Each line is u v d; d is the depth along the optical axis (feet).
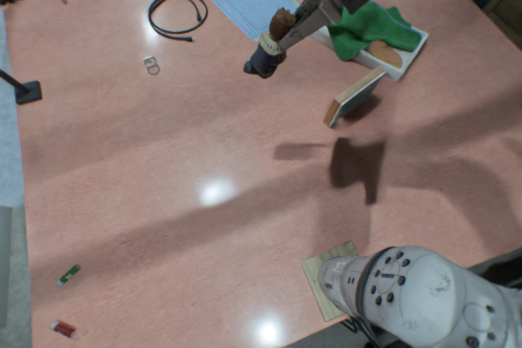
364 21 2.166
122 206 1.894
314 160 1.990
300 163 1.984
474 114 2.100
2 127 4.838
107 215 1.873
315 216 1.846
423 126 2.073
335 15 0.910
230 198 1.901
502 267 3.896
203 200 1.899
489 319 0.641
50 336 1.626
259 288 1.694
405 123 2.085
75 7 2.573
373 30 2.308
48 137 2.096
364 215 1.842
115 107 2.183
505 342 0.628
